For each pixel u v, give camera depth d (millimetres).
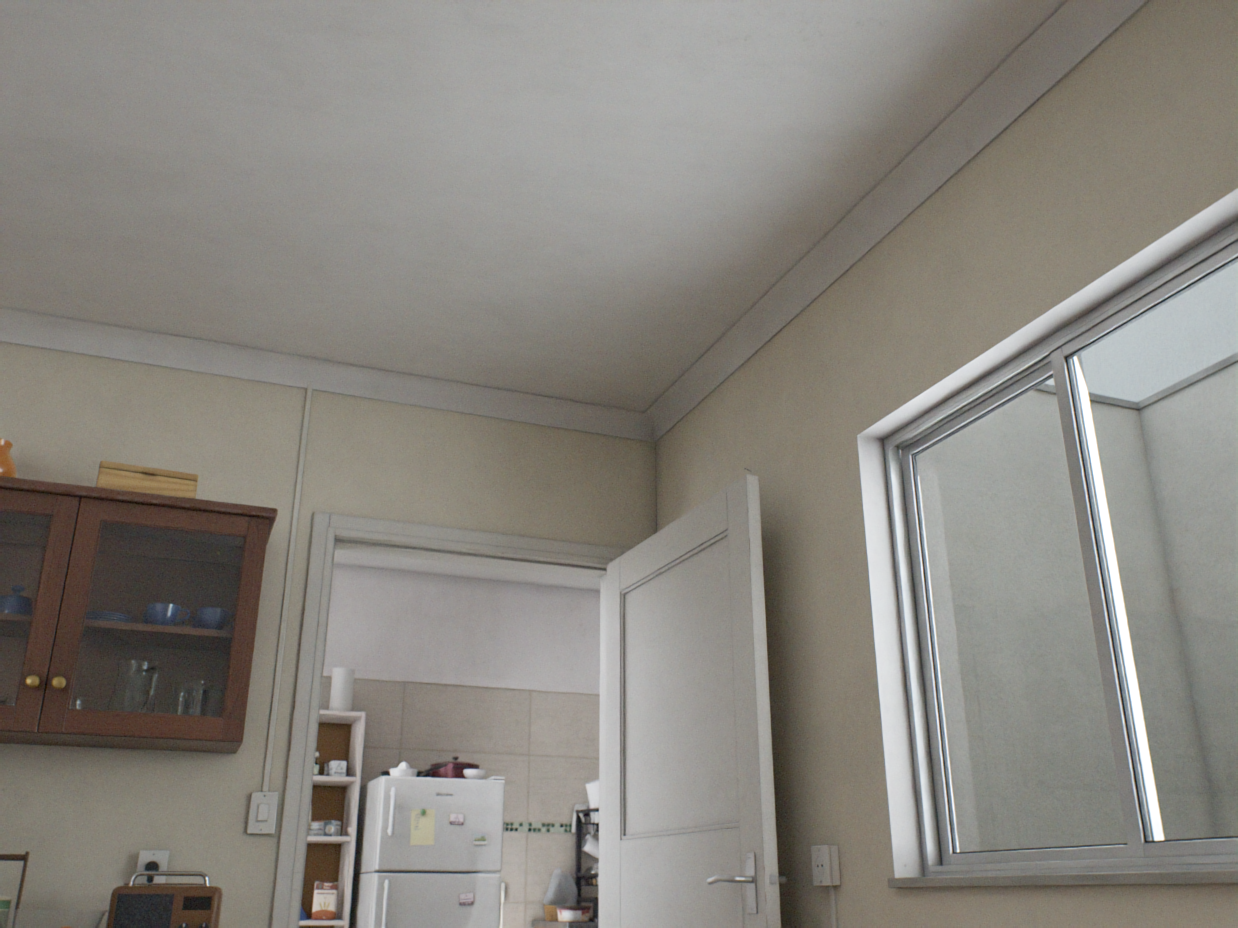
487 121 2472
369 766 5474
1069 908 1925
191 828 3041
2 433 3207
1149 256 1989
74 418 3295
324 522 3455
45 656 2800
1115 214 2043
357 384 3652
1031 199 2268
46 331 3333
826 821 2662
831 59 2287
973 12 2165
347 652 5629
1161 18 2002
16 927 2819
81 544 2921
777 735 2930
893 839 2416
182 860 3007
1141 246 1974
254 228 2870
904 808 2453
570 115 2453
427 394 3731
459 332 3398
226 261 3019
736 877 2604
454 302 3225
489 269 3055
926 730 2518
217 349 3483
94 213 2808
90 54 2277
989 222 2386
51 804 2939
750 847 2652
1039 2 2141
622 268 3049
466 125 2485
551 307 3252
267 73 2329
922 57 2281
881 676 2547
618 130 2500
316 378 3607
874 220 2783
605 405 3900
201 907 2744
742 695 2790
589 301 3218
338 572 5752
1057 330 2249
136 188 2708
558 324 3349
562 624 6111
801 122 2474
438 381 3705
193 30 2213
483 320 3326
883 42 2242
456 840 4867
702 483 3587
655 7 2154
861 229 2828
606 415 3940
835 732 2676
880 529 2689
